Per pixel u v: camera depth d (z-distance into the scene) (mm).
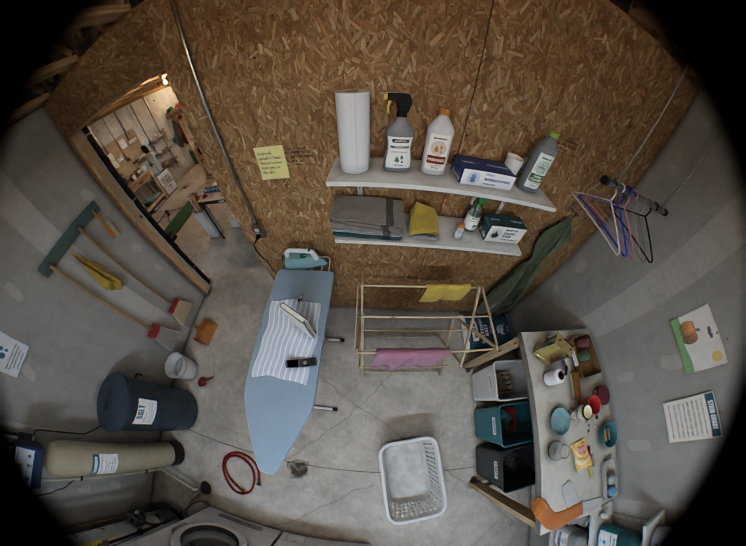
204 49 383
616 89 314
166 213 3208
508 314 1982
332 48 451
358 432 1449
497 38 355
